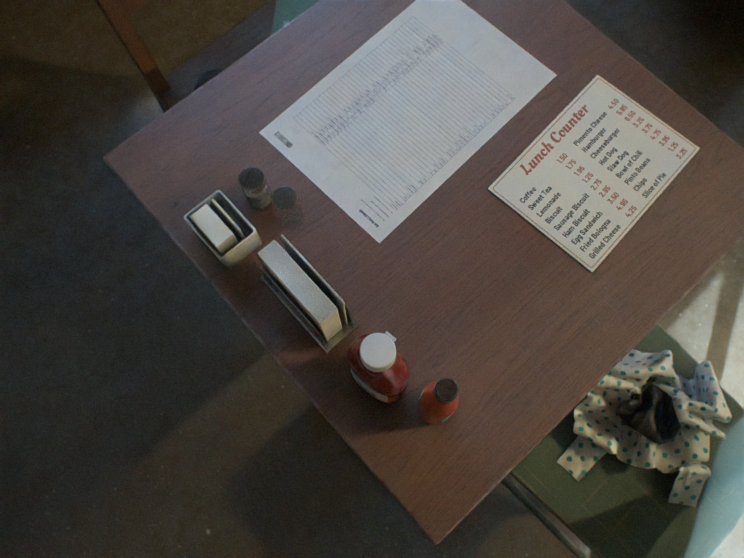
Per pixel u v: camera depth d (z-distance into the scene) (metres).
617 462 1.129
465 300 0.913
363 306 0.910
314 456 1.567
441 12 1.070
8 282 1.709
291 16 1.188
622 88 1.023
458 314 0.906
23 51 1.940
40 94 1.892
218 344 1.655
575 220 0.949
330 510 1.528
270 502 1.534
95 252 1.735
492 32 1.057
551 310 0.908
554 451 1.135
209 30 1.963
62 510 1.529
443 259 0.932
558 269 0.927
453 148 0.989
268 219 0.953
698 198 0.962
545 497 1.111
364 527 1.516
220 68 1.388
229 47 1.405
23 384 1.623
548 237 0.941
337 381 0.877
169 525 1.518
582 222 0.948
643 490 1.114
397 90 1.022
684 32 1.958
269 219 0.953
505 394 0.871
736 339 1.657
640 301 0.912
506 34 1.056
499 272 0.926
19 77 1.911
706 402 1.096
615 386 1.095
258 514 1.525
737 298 1.692
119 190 1.793
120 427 1.589
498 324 0.902
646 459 1.082
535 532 1.512
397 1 1.078
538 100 1.017
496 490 1.541
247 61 1.040
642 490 1.114
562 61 1.039
